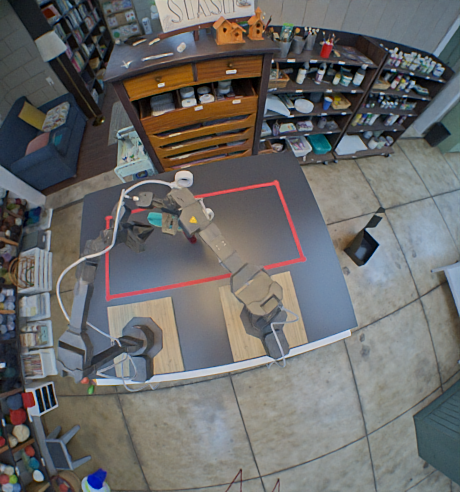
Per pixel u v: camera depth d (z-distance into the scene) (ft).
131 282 2.905
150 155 3.718
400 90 4.308
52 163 5.810
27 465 2.706
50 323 5.211
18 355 4.025
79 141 7.346
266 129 5.368
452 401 3.639
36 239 5.682
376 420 4.200
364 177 6.882
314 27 3.252
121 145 4.610
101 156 7.401
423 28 2.879
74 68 5.782
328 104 4.629
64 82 6.121
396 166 7.133
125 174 4.364
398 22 2.881
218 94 3.425
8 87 4.890
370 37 3.352
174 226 1.810
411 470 3.377
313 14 2.938
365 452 3.865
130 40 2.371
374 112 4.939
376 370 4.729
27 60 4.443
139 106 2.979
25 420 3.372
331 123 5.696
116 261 3.012
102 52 8.896
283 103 4.705
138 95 2.482
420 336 4.946
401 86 4.106
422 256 5.825
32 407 3.617
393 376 4.616
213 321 2.724
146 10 9.393
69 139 6.627
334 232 6.151
